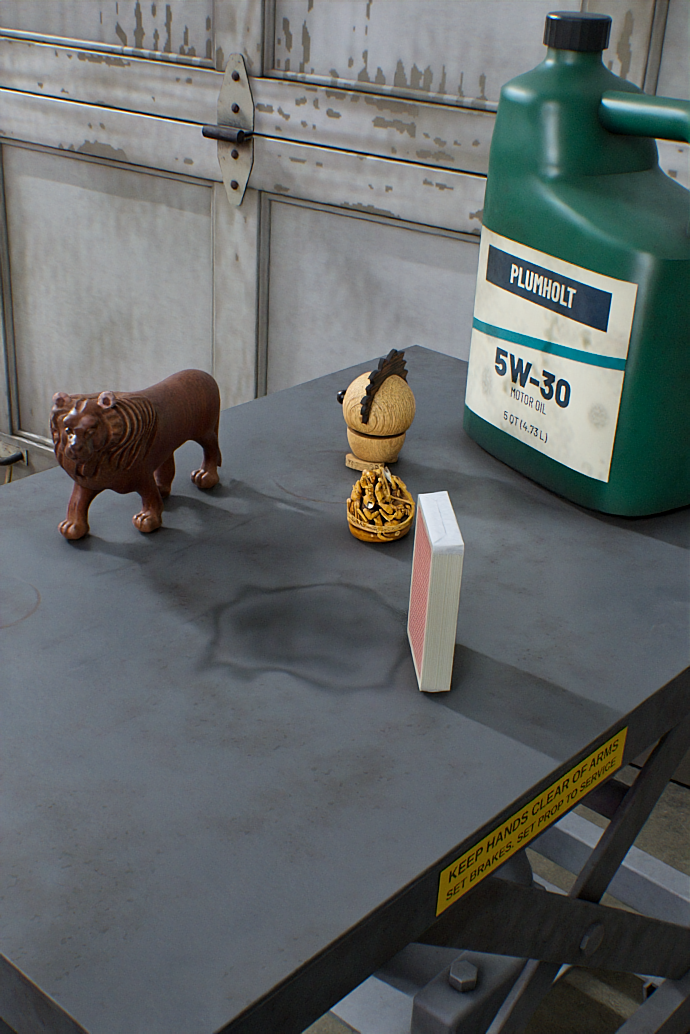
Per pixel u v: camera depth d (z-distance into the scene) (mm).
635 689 714
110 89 1722
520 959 1073
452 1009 1021
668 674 729
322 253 1642
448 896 604
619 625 774
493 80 1434
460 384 1120
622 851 907
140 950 528
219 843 587
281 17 1555
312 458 968
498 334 937
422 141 1494
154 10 1654
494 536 869
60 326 1953
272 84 1579
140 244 1806
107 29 1707
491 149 914
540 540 867
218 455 918
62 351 1969
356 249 1611
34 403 2047
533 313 899
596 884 890
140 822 598
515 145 888
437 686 698
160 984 513
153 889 560
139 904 551
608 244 828
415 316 1597
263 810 609
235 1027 503
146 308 1842
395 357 931
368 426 927
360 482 858
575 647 750
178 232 1761
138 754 642
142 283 1830
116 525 857
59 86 1770
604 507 891
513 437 947
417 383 1117
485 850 617
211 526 862
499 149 902
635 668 733
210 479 905
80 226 1858
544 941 818
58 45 1755
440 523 682
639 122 846
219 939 536
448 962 1150
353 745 657
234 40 1588
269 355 1748
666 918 1188
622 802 893
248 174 1643
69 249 1886
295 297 1689
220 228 1702
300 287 1679
